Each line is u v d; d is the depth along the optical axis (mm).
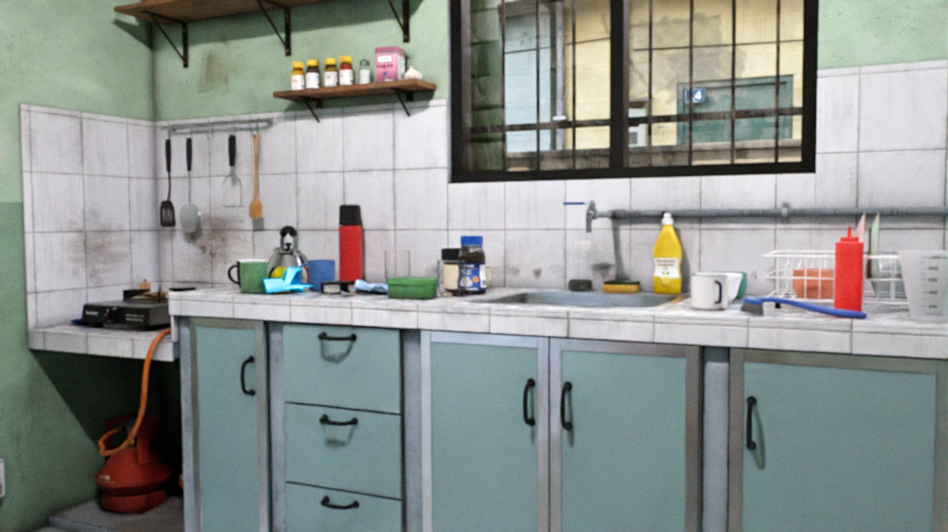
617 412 1892
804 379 1715
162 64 3173
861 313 1710
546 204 2522
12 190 2677
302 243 2923
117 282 3050
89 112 2937
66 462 2877
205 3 2840
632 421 1878
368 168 2789
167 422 3261
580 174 2499
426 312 2080
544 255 2533
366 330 2174
